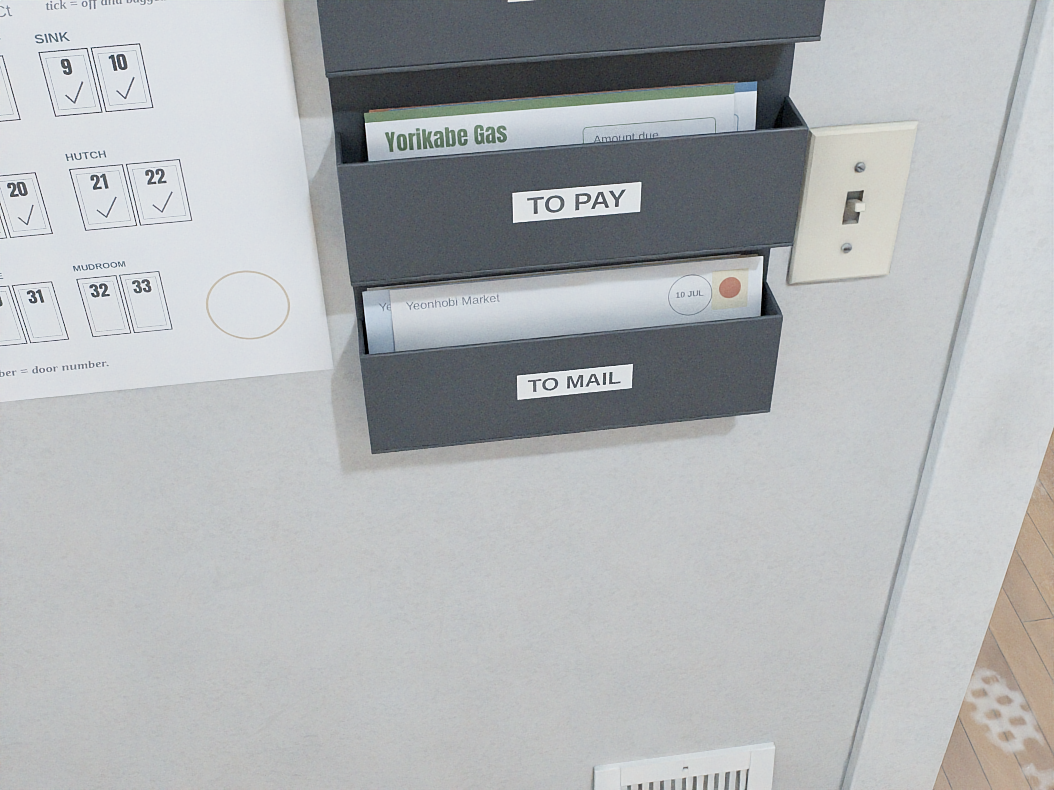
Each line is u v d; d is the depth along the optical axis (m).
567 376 0.845
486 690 1.111
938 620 1.110
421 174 0.735
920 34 0.769
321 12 0.666
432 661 1.076
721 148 0.752
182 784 1.137
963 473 0.995
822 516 1.030
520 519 0.983
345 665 1.064
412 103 0.749
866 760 1.235
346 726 1.116
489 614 1.048
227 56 0.715
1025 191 0.832
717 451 0.967
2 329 0.808
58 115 0.723
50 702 1.043
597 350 0.835
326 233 0.800
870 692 1.181
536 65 0.744
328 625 1.029
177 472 0.906
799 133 0.752
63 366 0.832
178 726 1.084
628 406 0.869
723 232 0.790
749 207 0.781
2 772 1.092
